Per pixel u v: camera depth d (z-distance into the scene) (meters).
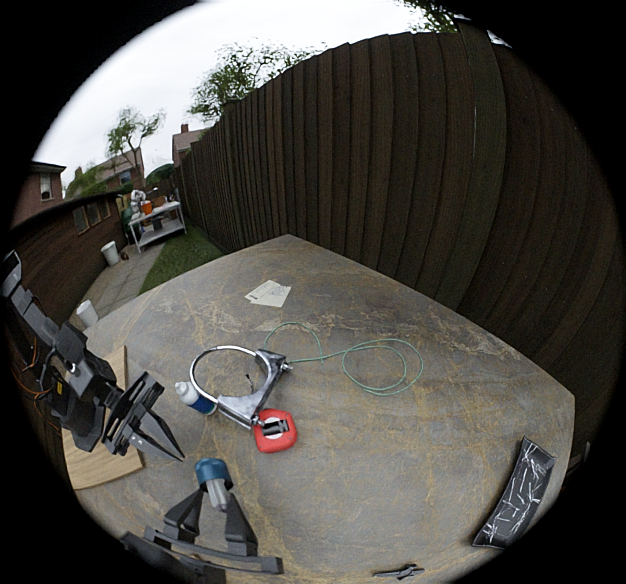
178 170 3.756
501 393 0.278
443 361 0.380
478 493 0.124
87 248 2.067
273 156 0.958
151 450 0.128
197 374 0.359
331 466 0.231
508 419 0.221
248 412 0.234
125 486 0.100
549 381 0.237
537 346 0.355
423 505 0.148
